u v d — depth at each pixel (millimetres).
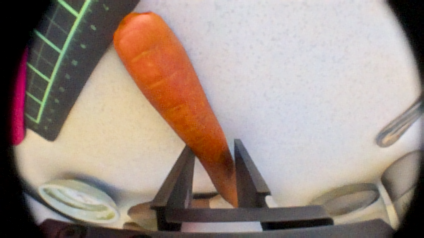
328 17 80
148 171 169
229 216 54
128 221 271
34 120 120
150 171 169
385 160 161
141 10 78
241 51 92
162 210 50
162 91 76
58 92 104
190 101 83
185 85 79
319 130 131
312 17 80
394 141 134
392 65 94
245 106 117
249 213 55
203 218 53
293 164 161
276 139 138
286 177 176
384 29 80
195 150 103
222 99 113
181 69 76
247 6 78
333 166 164
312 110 119
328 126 129
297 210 56
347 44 88
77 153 152
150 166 163
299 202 218
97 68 98
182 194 77
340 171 171
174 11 79
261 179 66
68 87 101
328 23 81
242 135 135
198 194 200
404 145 146
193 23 83
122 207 232
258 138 137
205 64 97
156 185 187
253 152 149
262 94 110
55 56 87
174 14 80
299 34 86
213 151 105
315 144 142
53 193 185
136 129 131
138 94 110
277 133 134
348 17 79
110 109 118
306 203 221
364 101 113
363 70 98
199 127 93
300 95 111
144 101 114
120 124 128
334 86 106
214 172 117
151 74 71
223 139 109
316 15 79
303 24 83
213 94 110
